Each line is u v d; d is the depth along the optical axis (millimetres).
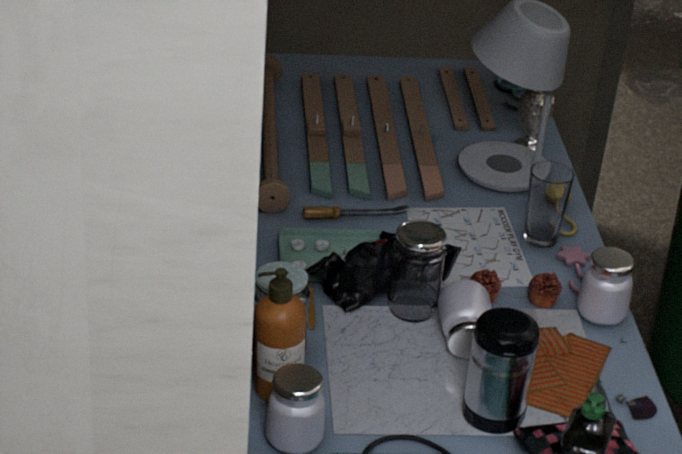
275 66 3085
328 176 2758
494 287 2426
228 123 922
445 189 2777
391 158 2836
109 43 885
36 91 901
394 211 2664
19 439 1064
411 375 2266
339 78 3126
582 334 2394
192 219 963
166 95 908
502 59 2635
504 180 2791
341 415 2170
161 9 874
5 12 869
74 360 1025
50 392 1041
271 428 2071
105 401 1048
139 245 972
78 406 1050
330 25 3418
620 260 2381
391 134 2922
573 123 3618
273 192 2632
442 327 2322
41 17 872
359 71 3197
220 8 876
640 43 5224
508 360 2073
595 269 2375
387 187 2738
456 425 2169
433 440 2137
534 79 2641
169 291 995
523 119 2897
